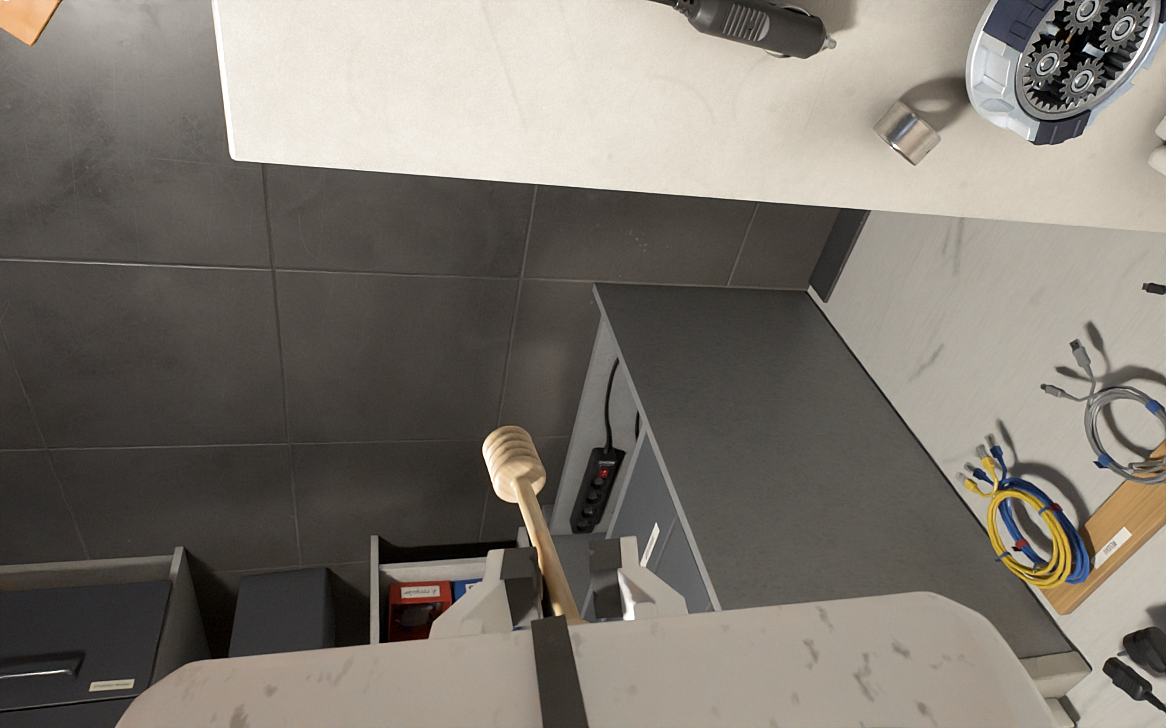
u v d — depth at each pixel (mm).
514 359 1598
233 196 1232
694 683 159
